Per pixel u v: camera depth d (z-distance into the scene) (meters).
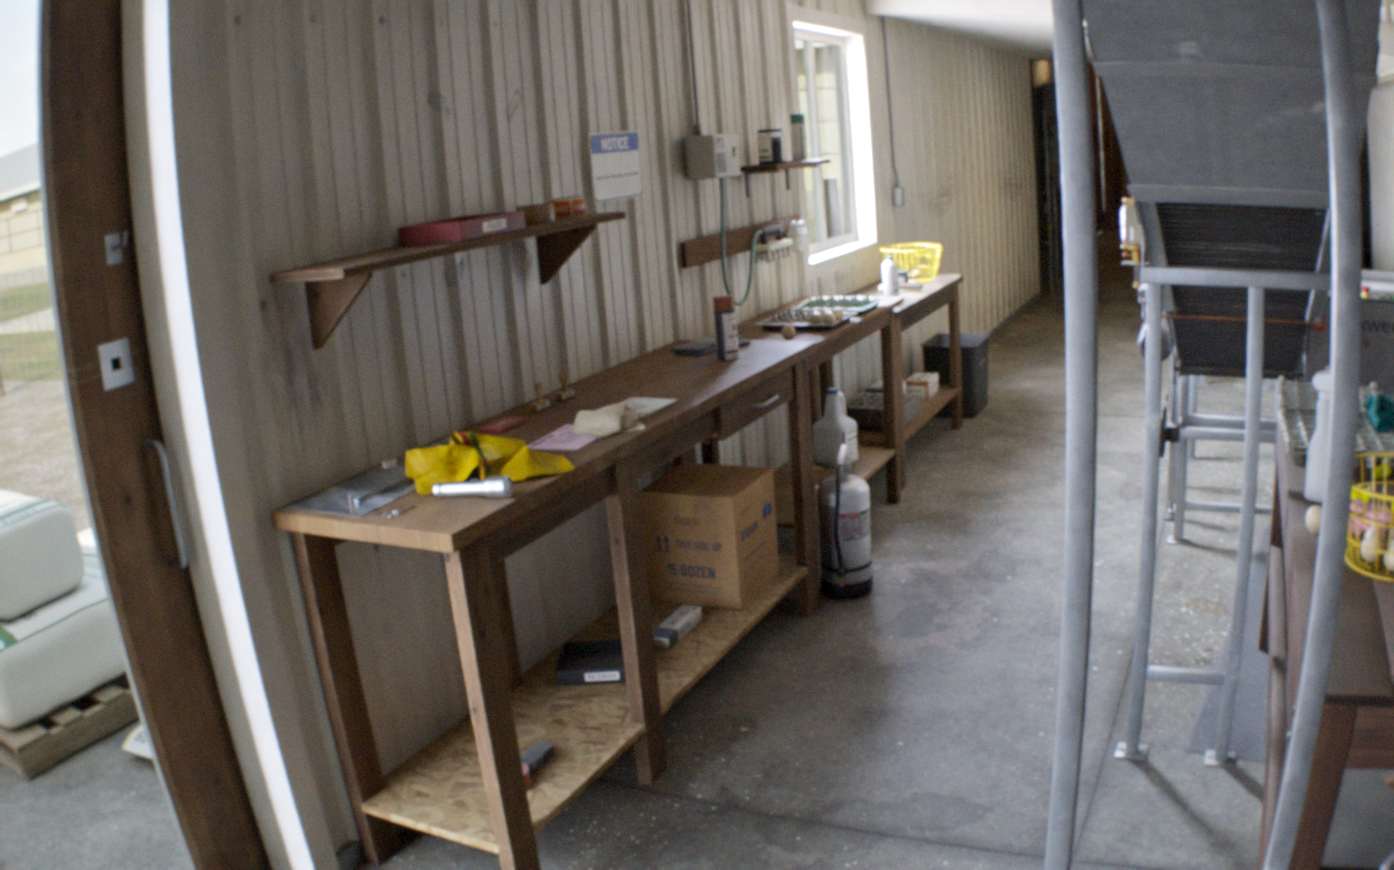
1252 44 1.394
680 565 3.470
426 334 2.714
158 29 1.881
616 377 3.295
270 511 2.279
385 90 2.503
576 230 3.000
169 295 2.038
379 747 2.606
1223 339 3.123
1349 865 1.592
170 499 2.145
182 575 2.245
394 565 2.650
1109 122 15.575
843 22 5.158
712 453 3.996
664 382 3.176
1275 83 1.488
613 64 3.401
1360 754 1.454
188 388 2.080
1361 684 1.458
